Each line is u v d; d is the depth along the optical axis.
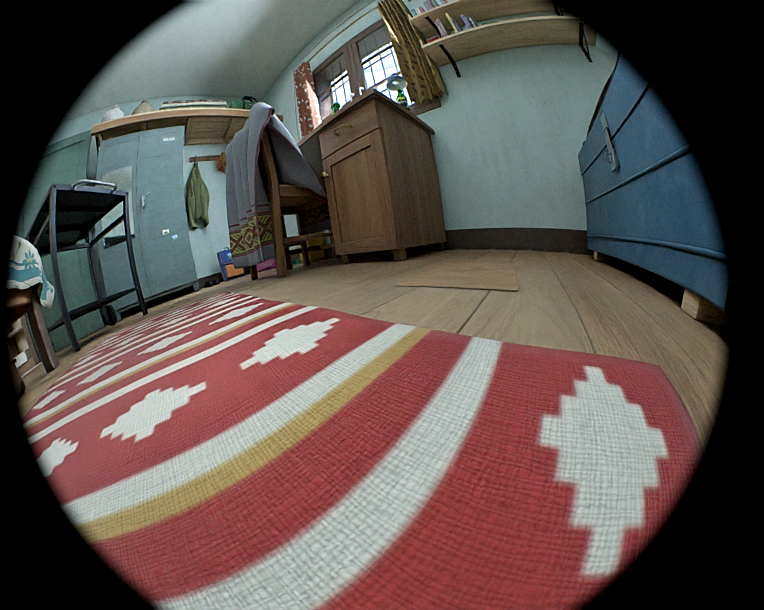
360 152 0.721
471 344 0.142
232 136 1.708
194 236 1.778
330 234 1.125
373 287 0.408
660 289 0.153
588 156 0.339
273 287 0.653
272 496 0.057
